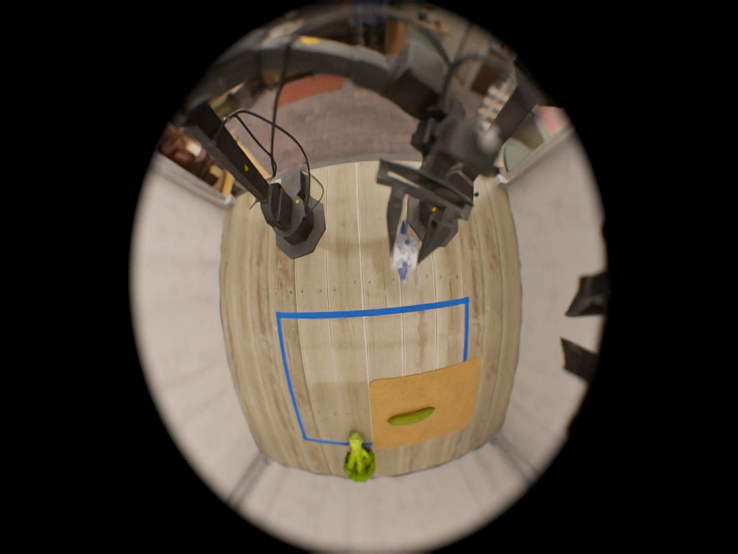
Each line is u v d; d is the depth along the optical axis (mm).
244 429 358
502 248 428
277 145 1196
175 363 163
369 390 405
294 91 1245
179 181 173
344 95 1232
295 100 1244
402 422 366
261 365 408
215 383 307
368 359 412
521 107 75
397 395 404
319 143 1188
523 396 324
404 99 100
